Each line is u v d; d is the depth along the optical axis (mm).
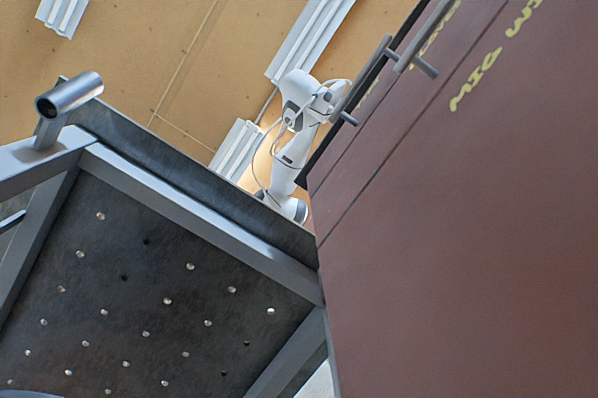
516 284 186
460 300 213
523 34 314
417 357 217
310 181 705
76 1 2159
